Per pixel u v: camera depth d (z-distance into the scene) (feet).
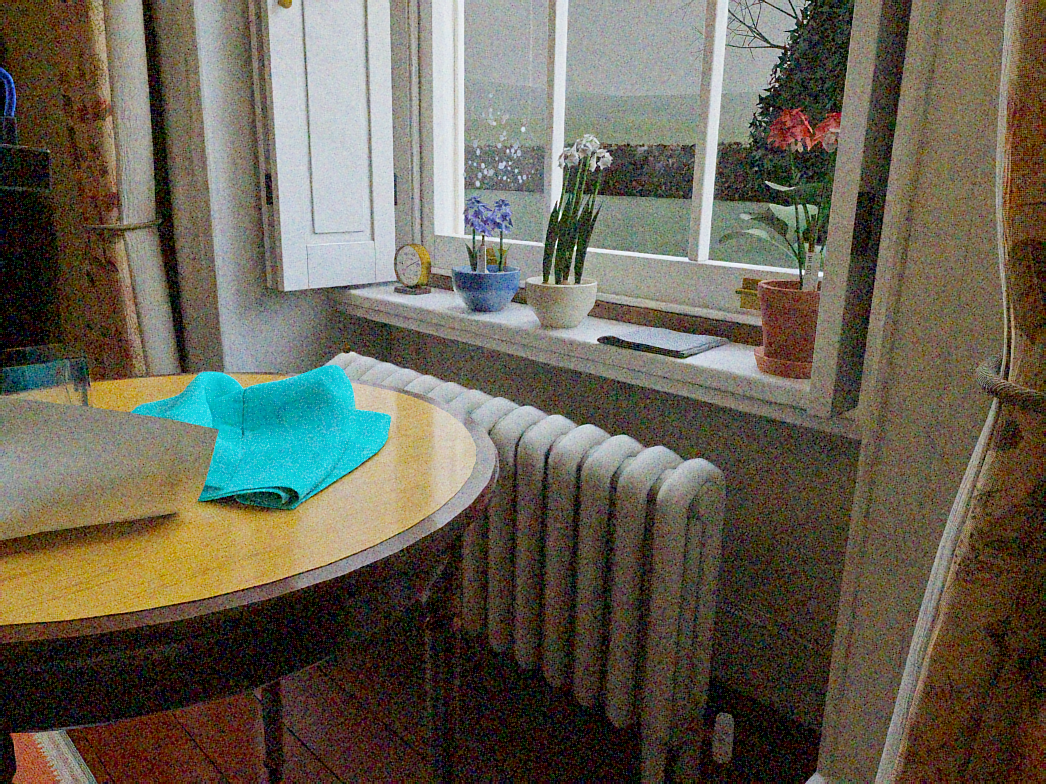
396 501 2.098
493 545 4.025
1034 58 1.433
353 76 5.294
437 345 5.933
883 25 2.388
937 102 2.029
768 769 3.878
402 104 5.692
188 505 1.937
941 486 2.162
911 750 1.845
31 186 1.626
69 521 1.800
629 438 3.602
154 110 5.608
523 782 3.767
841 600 2.434
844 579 2.415
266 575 1.694
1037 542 1.599
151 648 1.504
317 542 1.852
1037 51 1.426
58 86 6.990
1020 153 1.481
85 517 1.813
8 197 7.351
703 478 3.252
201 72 4.899
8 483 1.774
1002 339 1.994
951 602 1.729
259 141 5.137
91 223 5.357
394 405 2.972
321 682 4.473
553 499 3.648
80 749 3.926
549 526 3.699
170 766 3.827
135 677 1.656
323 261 5.401
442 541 1.953
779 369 3.412
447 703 2.580
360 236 5.597
